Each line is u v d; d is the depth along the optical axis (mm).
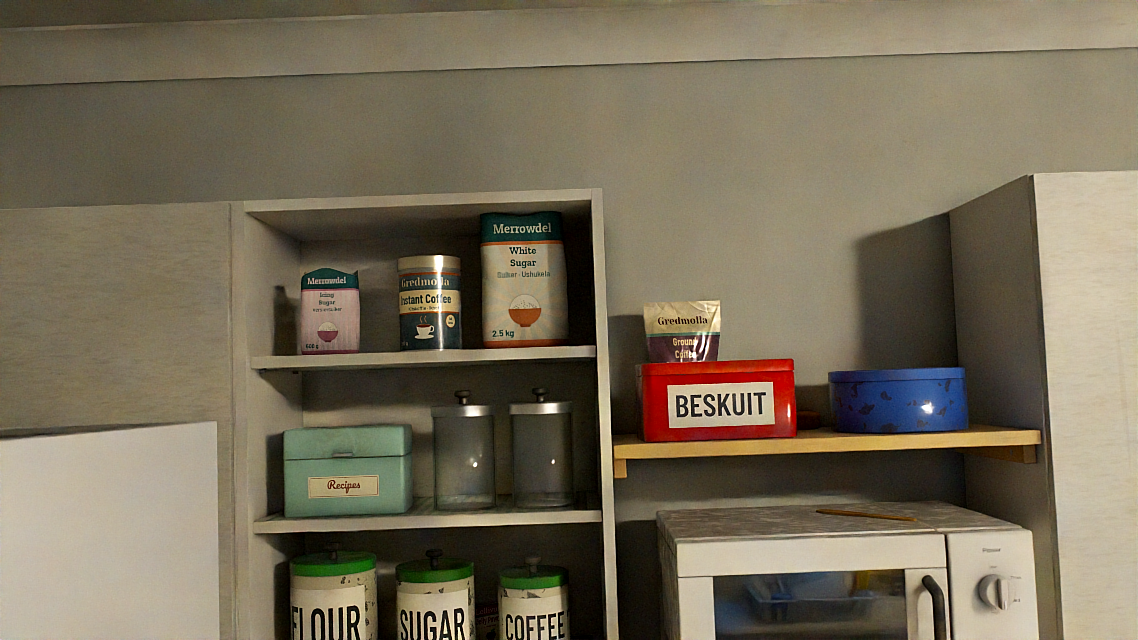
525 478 1677
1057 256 1398
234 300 1411
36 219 1401
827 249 1723
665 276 1720
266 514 1471
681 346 1625
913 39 1739
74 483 755
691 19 1710
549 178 1731
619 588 1684
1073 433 1382
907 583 1288
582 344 1692
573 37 1729
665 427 1422
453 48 1733
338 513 1439
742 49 1739
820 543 1292
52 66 1733
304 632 1433
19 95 1740
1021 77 1743
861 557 1290
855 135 1736
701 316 1645
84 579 764
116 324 1391
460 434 1682
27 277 1395
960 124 1738
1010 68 1744
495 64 1739
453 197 1420
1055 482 1377
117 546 821
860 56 1745
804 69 1744
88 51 1722
